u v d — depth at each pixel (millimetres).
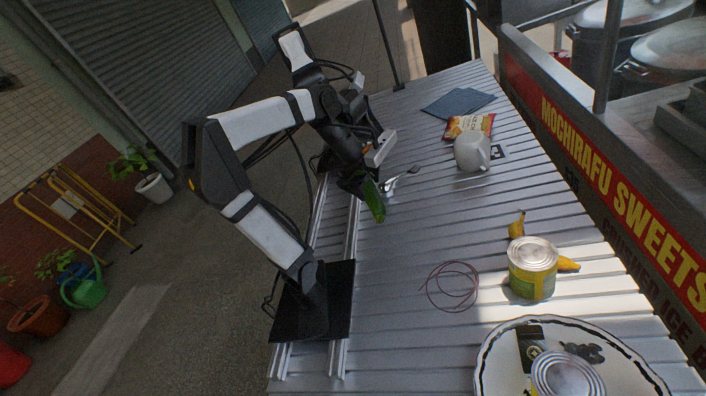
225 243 2449
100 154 3353
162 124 4184
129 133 3600
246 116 473
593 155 762
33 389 2057
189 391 1581
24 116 2797
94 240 3114
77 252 2953
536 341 475
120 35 3876
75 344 2240
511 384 468
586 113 750
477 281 624
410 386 532
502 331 489
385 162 1066
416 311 635
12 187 2614
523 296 560
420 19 2193
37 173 2796
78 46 3361
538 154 816
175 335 1915
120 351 2001
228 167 448
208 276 2222
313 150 3056
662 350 442
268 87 5658
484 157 791
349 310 647
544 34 2967
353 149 628
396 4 6682
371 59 4498
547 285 520
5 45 2780
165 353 1837
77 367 2048
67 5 3346
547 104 977
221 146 434
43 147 2881
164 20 4641
